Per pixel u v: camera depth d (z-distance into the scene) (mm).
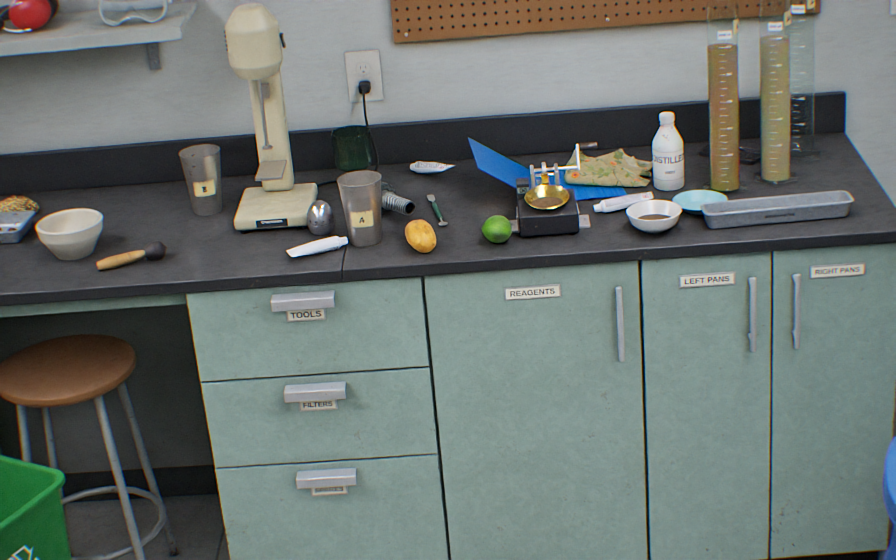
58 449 4178
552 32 3721
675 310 3327
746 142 3782
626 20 3683
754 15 3675
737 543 3565
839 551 3574
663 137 3488
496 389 3406
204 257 3397
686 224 3348
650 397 3412
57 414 4134
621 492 3511
